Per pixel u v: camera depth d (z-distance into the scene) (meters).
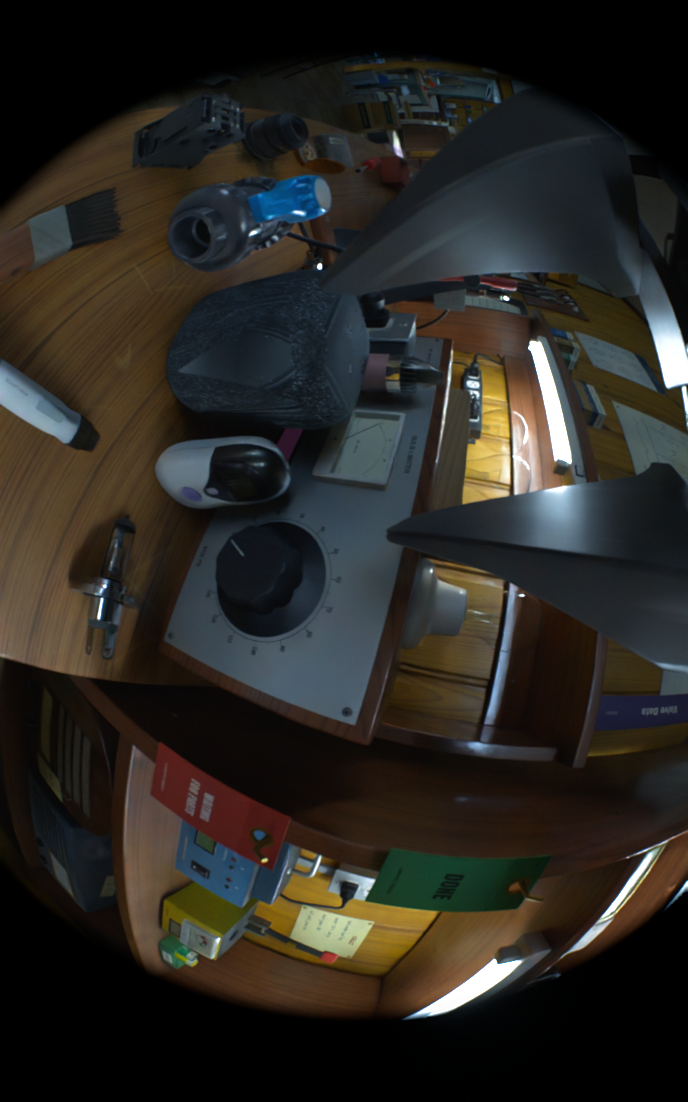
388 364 0.217
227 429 0.246
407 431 0.241
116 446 0.143
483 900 0.061
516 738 0.294
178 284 0.138
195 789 0.115
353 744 0.312
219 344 0.129
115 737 0.215
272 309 0.119
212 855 0.161
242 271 0.188
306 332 0.121
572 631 0.320
